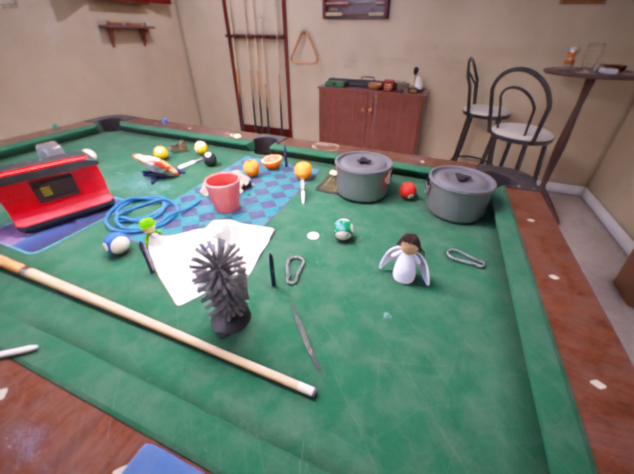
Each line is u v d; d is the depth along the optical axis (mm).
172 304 611
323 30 2878
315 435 415
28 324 518
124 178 1123
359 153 1070
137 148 1407
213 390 465
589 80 1985
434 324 577
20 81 2219
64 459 353
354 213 928
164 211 922
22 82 2231
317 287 658
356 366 503
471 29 2463
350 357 517
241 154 1356
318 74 3106
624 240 2080
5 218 875
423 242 805
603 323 530
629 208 2118
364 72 2932
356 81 2843
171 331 538
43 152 1149
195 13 3264
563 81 2415
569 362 466
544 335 508
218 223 762
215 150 1397
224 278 507
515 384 479
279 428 422
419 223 885
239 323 564
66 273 683
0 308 596
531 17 2297
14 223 787
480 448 404
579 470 350
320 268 711
